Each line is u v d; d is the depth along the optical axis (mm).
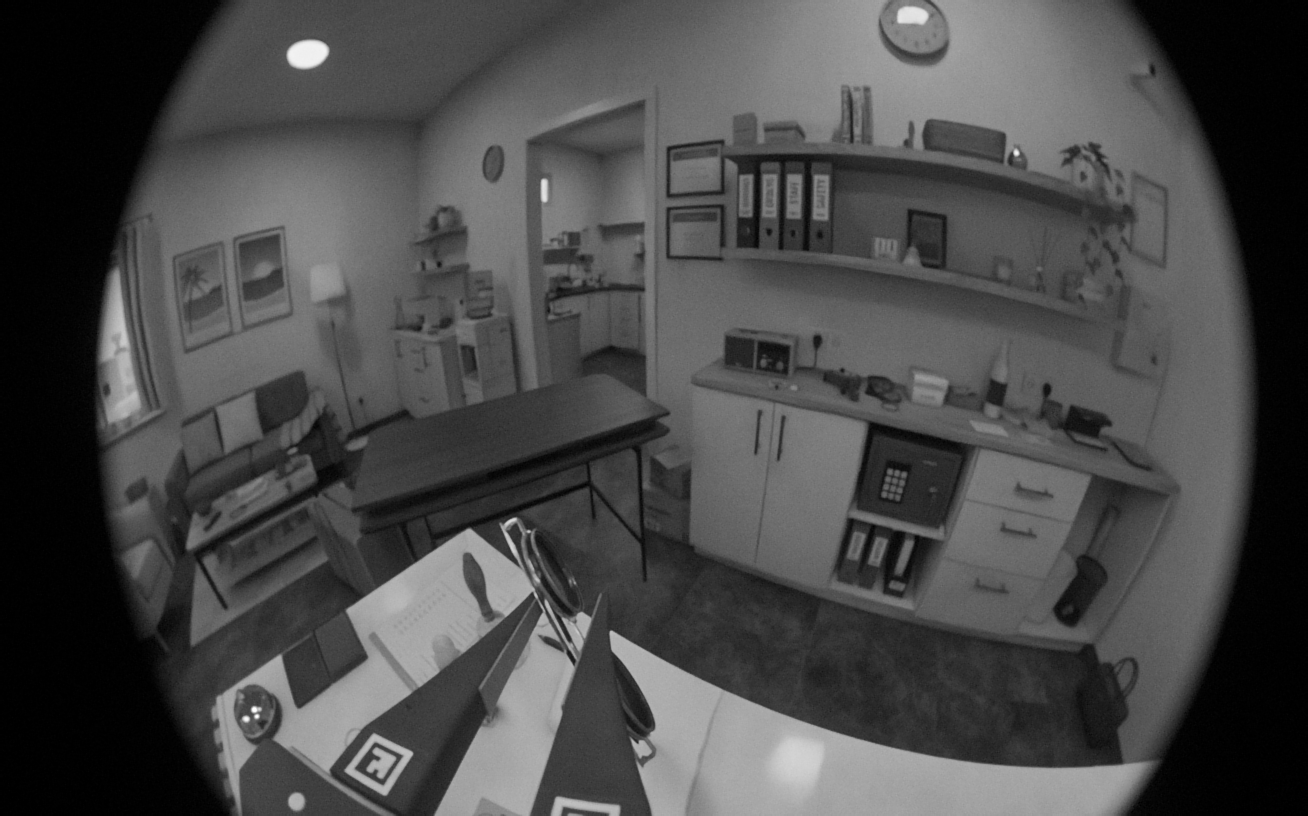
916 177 1148
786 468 1401
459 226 2576
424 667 358
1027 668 930
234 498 1118
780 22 1172
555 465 1222
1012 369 1138
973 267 1131
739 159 1329
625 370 4705
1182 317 521
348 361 2687
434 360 2524
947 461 1109
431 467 1034
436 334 2484
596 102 1747
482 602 375
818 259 1240
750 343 1478
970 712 875
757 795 262
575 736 91
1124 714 394
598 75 1684
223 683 541
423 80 1967
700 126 1529
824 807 239
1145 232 594
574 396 1609
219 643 678
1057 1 463
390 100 2064
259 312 1780
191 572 872
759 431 1417
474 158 2391
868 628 1355
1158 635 415
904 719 944
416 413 3079
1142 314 663
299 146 1710
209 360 1385
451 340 2494
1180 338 543
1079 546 1035
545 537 195
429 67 1816
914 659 1165
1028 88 743
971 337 1211
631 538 1961
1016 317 1079
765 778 278
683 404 2040
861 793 243
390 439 1186
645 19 1445
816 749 300
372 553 1191
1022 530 944
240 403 1576
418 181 2931
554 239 4676
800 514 1423
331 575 1377
